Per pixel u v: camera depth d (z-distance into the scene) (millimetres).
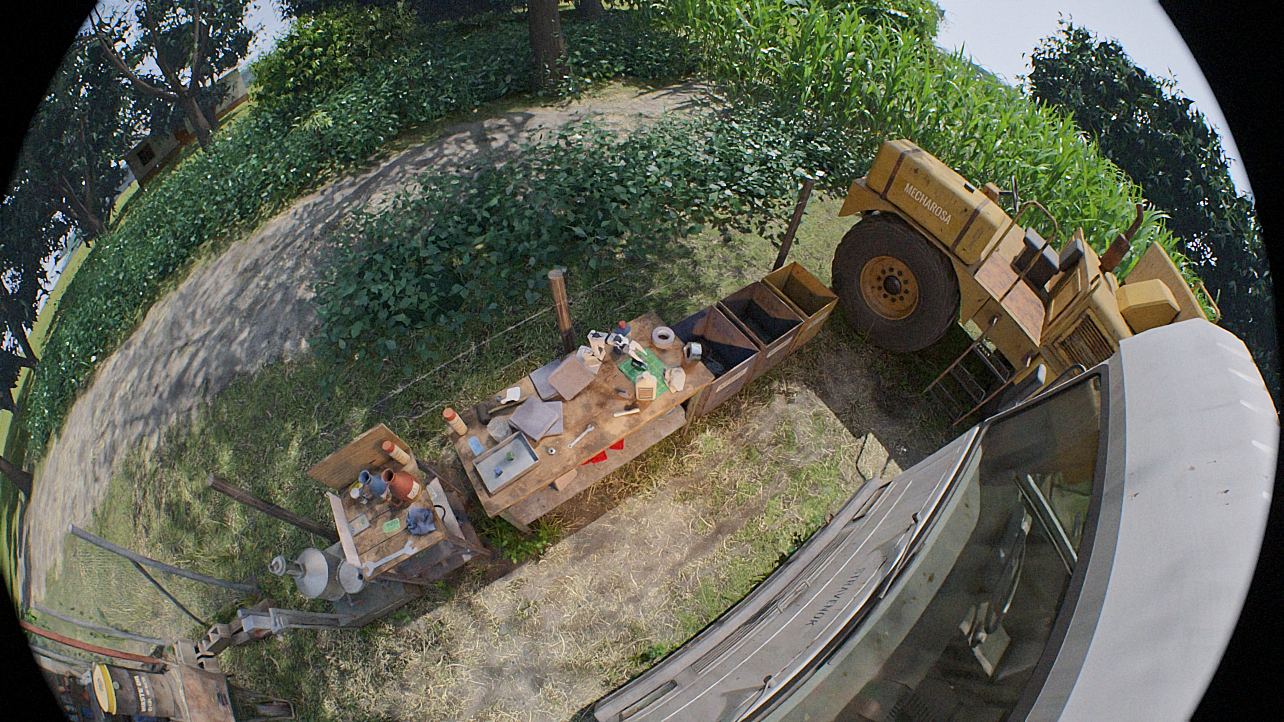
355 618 1812
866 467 2768
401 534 1655
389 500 1743
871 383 3200
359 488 1759
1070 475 1670
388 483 1591
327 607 1886
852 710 771
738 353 2829
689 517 2583
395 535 1649
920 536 1013
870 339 3350
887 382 3211
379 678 1830
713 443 2881
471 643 2065
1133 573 187
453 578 2292
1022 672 836
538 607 2233
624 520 2567
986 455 1211
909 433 2927
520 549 2411
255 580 2011
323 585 1563
